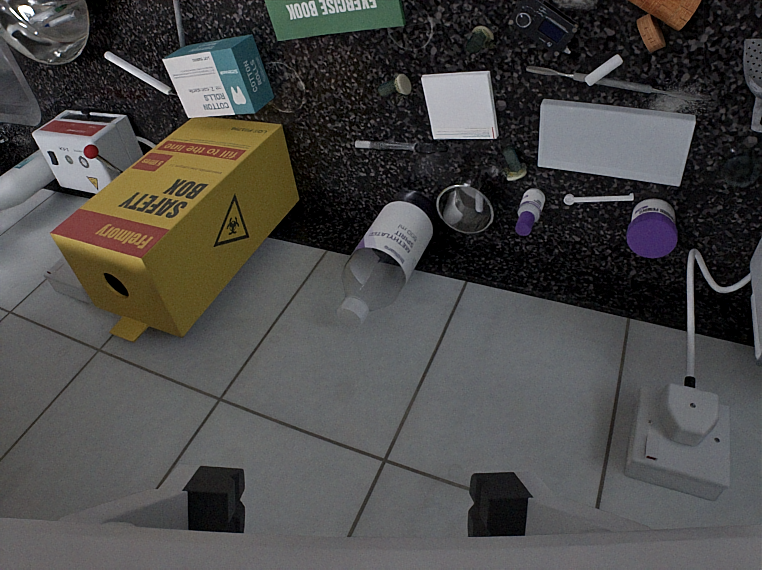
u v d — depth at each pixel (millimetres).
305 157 730
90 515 86
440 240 728
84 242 560
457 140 617
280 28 599
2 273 792
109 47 733
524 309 638
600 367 567
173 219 571
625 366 564
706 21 428
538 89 535
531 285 652
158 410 580
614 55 480
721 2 414
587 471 485
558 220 634
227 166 640
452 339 616
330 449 529
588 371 565
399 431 537
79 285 695
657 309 605
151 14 663
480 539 73
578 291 638
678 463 444
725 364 550
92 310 708
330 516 479
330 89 638
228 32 637
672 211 552
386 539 72
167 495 99
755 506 440
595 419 523
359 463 515
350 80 619
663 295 619
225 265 661
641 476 465
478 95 559
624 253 625
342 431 543
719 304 600
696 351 567
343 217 780
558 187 604
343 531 467
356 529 468
